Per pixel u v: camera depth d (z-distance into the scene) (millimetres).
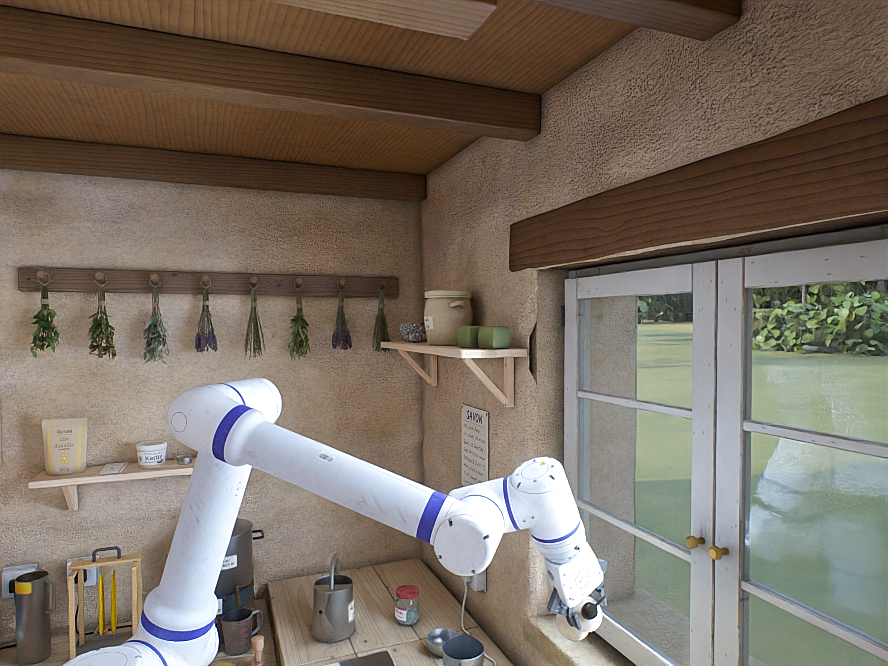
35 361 1935
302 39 1213
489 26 1161
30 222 1924
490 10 771
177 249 2084
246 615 1898
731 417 1088
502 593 1760
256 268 2179
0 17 1075
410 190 2302
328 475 1012
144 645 1227
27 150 1825
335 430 2312
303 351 2208
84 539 1995
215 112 1630
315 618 1810
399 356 2408
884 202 747
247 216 2174
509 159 1702
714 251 1158
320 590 1795
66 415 1978
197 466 1231
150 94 1501
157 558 2089
